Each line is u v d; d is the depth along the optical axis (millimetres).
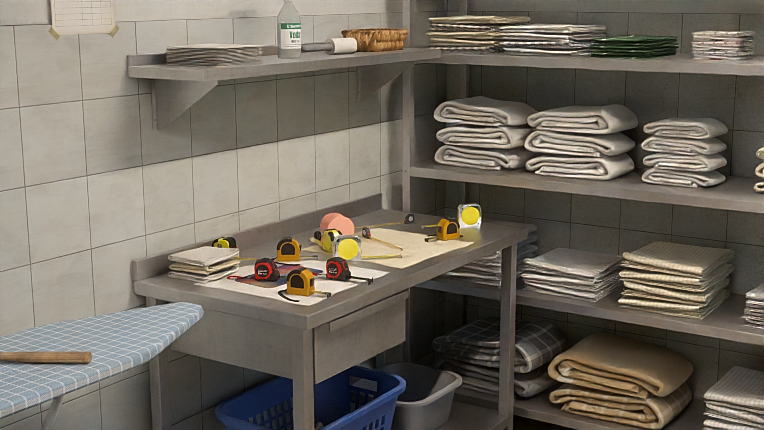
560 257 4037
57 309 2872
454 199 4491
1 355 2396
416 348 4451
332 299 2892
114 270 3024
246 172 3445
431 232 3686
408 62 3769
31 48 2712
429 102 4324
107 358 2434
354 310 2922
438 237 3558
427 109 4317
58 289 2867
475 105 4020
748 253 3857
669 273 3698
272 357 2927
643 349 3986
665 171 3650
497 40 4002
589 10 4038
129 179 3034
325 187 3806
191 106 3207
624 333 4173
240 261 3299
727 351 3961
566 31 3673
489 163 3965
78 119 2860
